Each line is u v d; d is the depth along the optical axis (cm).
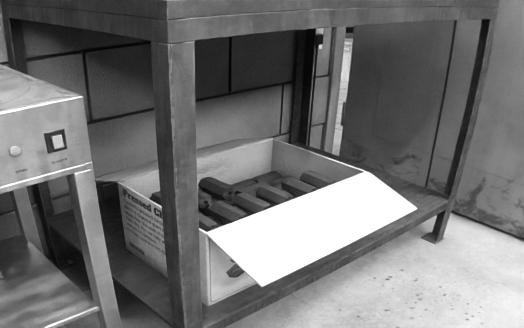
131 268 101.6
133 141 128.1
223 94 140.7
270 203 103.2
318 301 114.7
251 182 117.3
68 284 94.5
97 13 64.5
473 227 144.9
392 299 115.0
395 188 135.9
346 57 289.7
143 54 117.7
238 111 145.8
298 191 103.1
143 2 56.1
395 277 122.9
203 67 130.6
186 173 66.8
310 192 101.9
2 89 71.4
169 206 69.8
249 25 61.7
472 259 129.5
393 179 141.1
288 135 164.4
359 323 107.5
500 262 127.9
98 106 117.0
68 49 105.4
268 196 100.1
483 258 129.8
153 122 129.2
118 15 61.0
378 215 94.0
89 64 110.3
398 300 114.6
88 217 77.3
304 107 158.7
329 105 169.0
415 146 152.9
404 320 108.0
